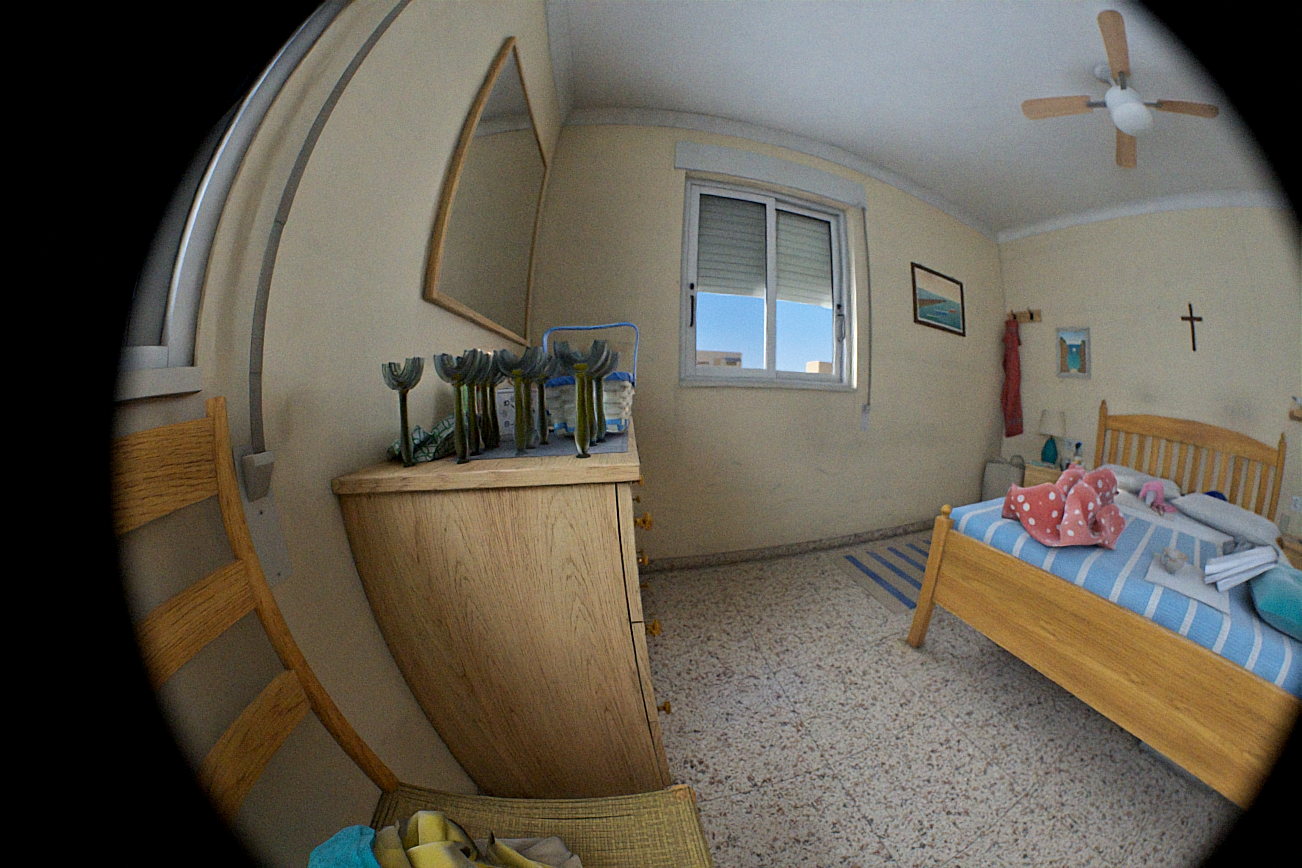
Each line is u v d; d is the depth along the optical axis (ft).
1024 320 6.561
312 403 0.755
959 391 7.002
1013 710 2.220
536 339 4.463
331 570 0.830
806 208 5.464
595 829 0.723
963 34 1.300
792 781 2.031
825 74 2.878
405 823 0.293
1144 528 2.101
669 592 5.049
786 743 2.437
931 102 2.910
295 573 0.596
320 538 0.789
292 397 0.623
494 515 1.223
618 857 0.627
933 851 1.141
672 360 5.126
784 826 1.617
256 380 0.380
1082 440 5.459
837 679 3.216
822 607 4.643
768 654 3.699
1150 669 0.928
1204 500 1.745
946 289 6.360
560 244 4.236
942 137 3.697
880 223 5.631
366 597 1.050
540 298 4.345
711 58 2.692
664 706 2.174
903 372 6.399
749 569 5.843
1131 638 1.175
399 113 0.612
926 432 6.874
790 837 1.517
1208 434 2.187
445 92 0.855
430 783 0.954
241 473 0.354
